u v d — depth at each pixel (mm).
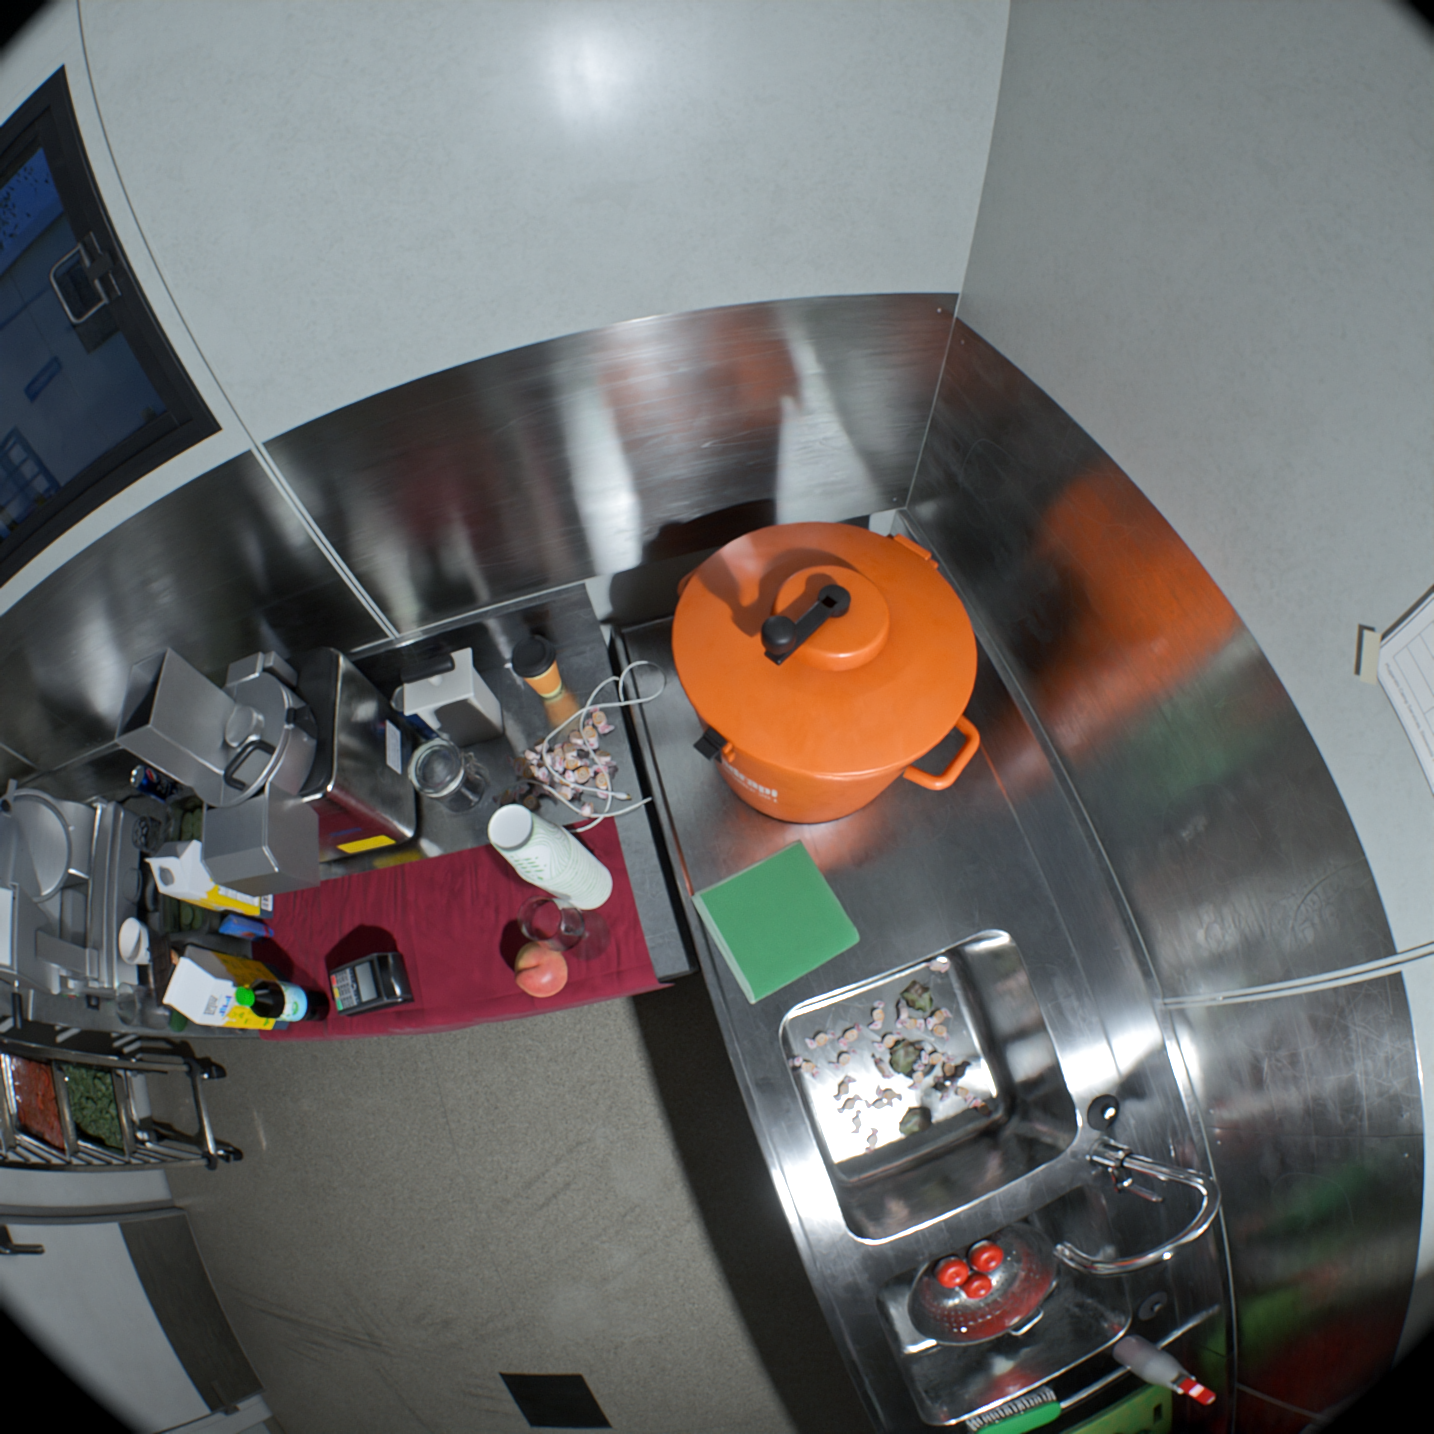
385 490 689
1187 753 529
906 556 783
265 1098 1251
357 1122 1266
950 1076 912
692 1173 1261
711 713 668
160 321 350
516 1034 1472
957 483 864
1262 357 303
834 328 689
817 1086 921
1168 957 583
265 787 613
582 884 732
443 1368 764
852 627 668
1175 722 542
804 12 311
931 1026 956
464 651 884
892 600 724
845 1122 880
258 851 549
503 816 584
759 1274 1074
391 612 882
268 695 642
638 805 929
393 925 817
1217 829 492
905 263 619
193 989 525
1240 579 413
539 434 708
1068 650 714
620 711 1018
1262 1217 301
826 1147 853
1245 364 324
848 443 881
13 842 540
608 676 1055
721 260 571
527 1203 1186
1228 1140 417
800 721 650
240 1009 599
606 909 842
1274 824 409
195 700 549
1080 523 623
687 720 1016
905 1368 514
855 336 707
